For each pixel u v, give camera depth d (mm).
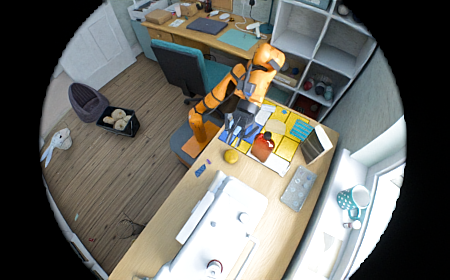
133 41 2276
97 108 1790
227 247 369
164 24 1449
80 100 1865
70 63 1600
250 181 736
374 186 540
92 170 1561
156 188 1466
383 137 487
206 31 1308
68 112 1958
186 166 1507
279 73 1413
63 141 1582
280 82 1480
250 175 749
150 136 1728
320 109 1745
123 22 1982
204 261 356
